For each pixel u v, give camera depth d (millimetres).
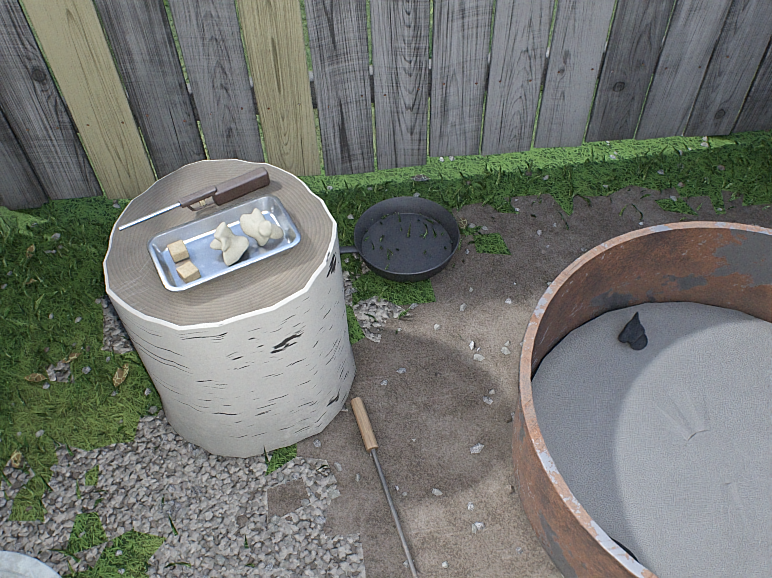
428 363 1663
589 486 1453
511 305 1756
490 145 1970
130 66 1647
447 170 2053
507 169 2050
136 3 1537
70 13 1535
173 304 1219
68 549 1422
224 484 1497
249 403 1392
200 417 1429
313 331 1325
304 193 1372
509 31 1709
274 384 1372
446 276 1815
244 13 1586
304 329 1300
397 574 1381
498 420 1573
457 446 1539
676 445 1502
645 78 1866
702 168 2032
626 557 1127
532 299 1767
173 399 1427
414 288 1799
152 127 1780
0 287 1826
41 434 1577
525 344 1371
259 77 1713
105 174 1871
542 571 1375
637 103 1926
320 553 1407
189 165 1427
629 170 2034
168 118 1767
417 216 1931
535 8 1672
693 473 1464
